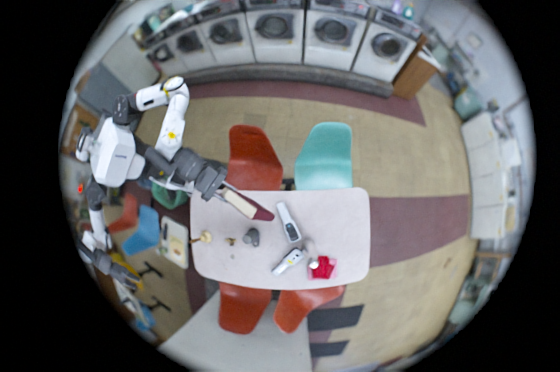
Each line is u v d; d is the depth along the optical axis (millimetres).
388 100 1905
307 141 902
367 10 796
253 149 1007
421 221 1341
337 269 621
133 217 857
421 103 1963
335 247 664
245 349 258
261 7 887
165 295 833
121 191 1303
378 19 858
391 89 1691
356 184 1504
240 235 674
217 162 1378
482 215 947
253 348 285
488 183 962
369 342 667
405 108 1881
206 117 1744
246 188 1039
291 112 1764
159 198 1172
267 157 1051
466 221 1243
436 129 1800
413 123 1796
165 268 1035
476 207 1169
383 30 972
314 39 1323
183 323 655
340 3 805
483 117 1090
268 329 511
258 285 580
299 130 1688
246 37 1308
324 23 1065
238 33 1212
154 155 230
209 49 1402
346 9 859
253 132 824
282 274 611
